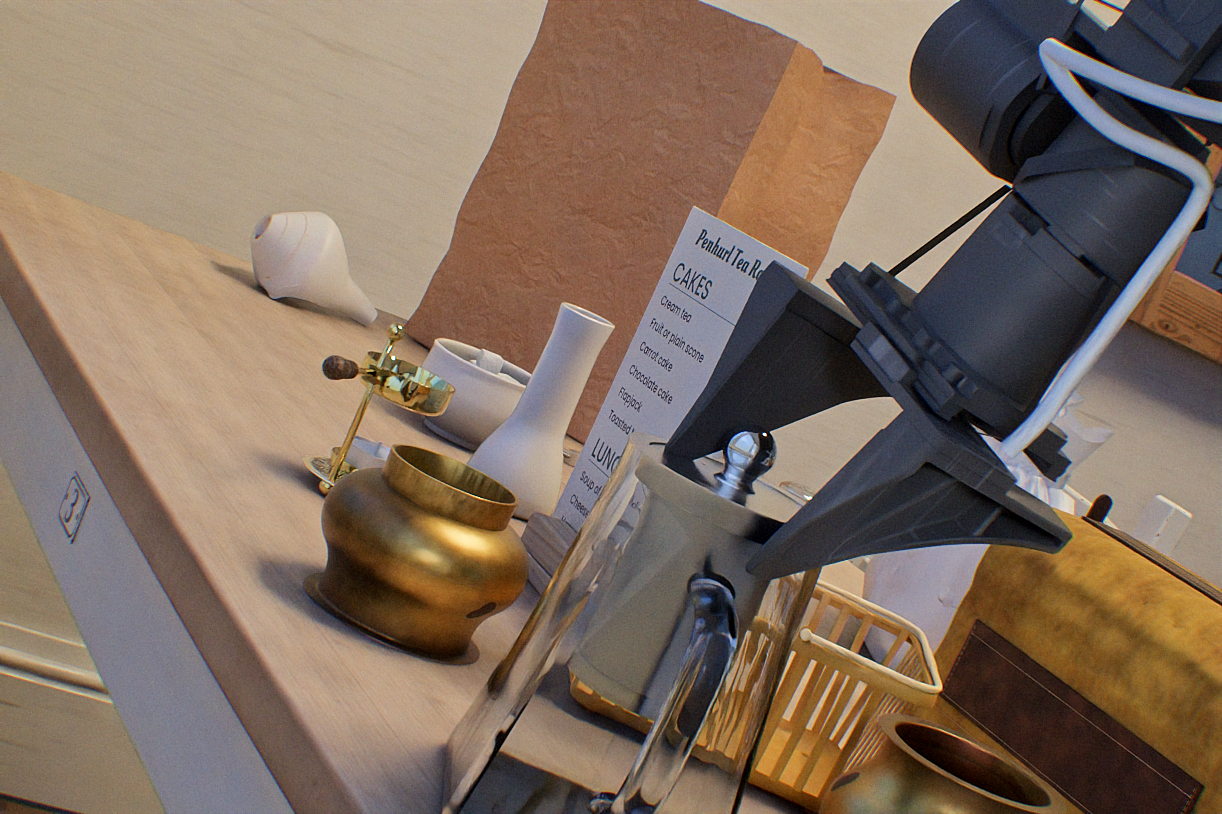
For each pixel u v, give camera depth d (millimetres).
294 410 1324
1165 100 692
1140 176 720
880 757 859
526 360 1720
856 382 809
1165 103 692
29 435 1316
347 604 948
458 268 1786
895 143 2595
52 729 2350
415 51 2303
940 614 1283
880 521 737
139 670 1027
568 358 1302
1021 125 761
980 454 726
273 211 2294
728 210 1633
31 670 2319
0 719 2319
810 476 2699
